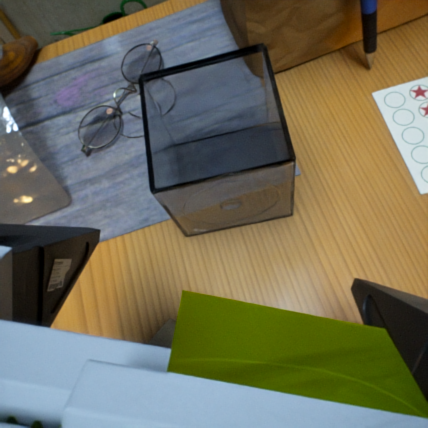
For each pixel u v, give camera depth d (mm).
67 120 329
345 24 283
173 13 353
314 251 252
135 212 285
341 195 262
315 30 281
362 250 246
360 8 252
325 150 277
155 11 359
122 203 290
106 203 292
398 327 110
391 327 113
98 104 329
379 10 283
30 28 1589
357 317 233
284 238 258
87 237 125
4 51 335
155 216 281
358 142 275
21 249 81
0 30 1562
